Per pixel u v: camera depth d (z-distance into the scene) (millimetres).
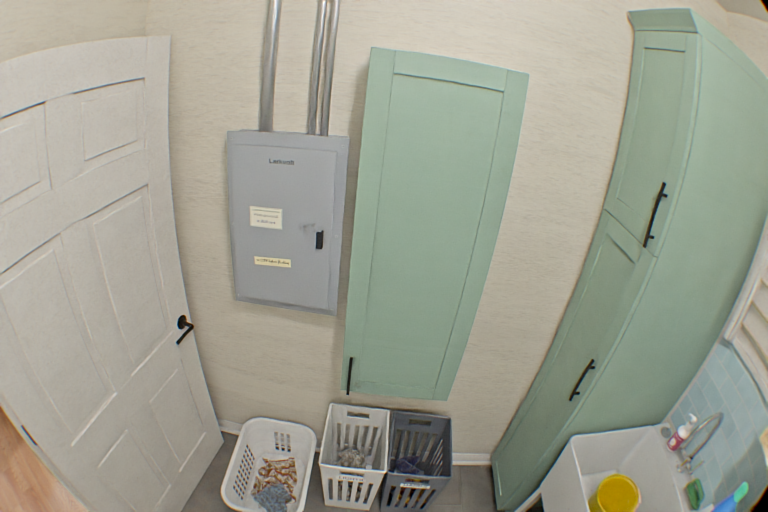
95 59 706
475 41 1031
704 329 967
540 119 1122
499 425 1798
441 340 1288
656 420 1202
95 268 907
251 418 1922
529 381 1637
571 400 1201
